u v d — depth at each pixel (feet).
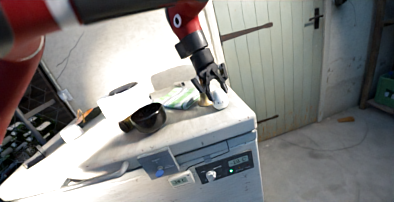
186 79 3.519
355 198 2.615
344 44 3.761
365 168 3.023
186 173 1.637
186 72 3.450
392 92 3.804
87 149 1.736
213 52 3.346
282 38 3.447
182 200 1.907
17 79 0.904
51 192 1.549
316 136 4.255
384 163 2.948
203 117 1.672
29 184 1.424
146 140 1.571
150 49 3.121
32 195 1.494
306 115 4.573
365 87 4.267
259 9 3.111
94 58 3.014
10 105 0.909
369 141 3.542
